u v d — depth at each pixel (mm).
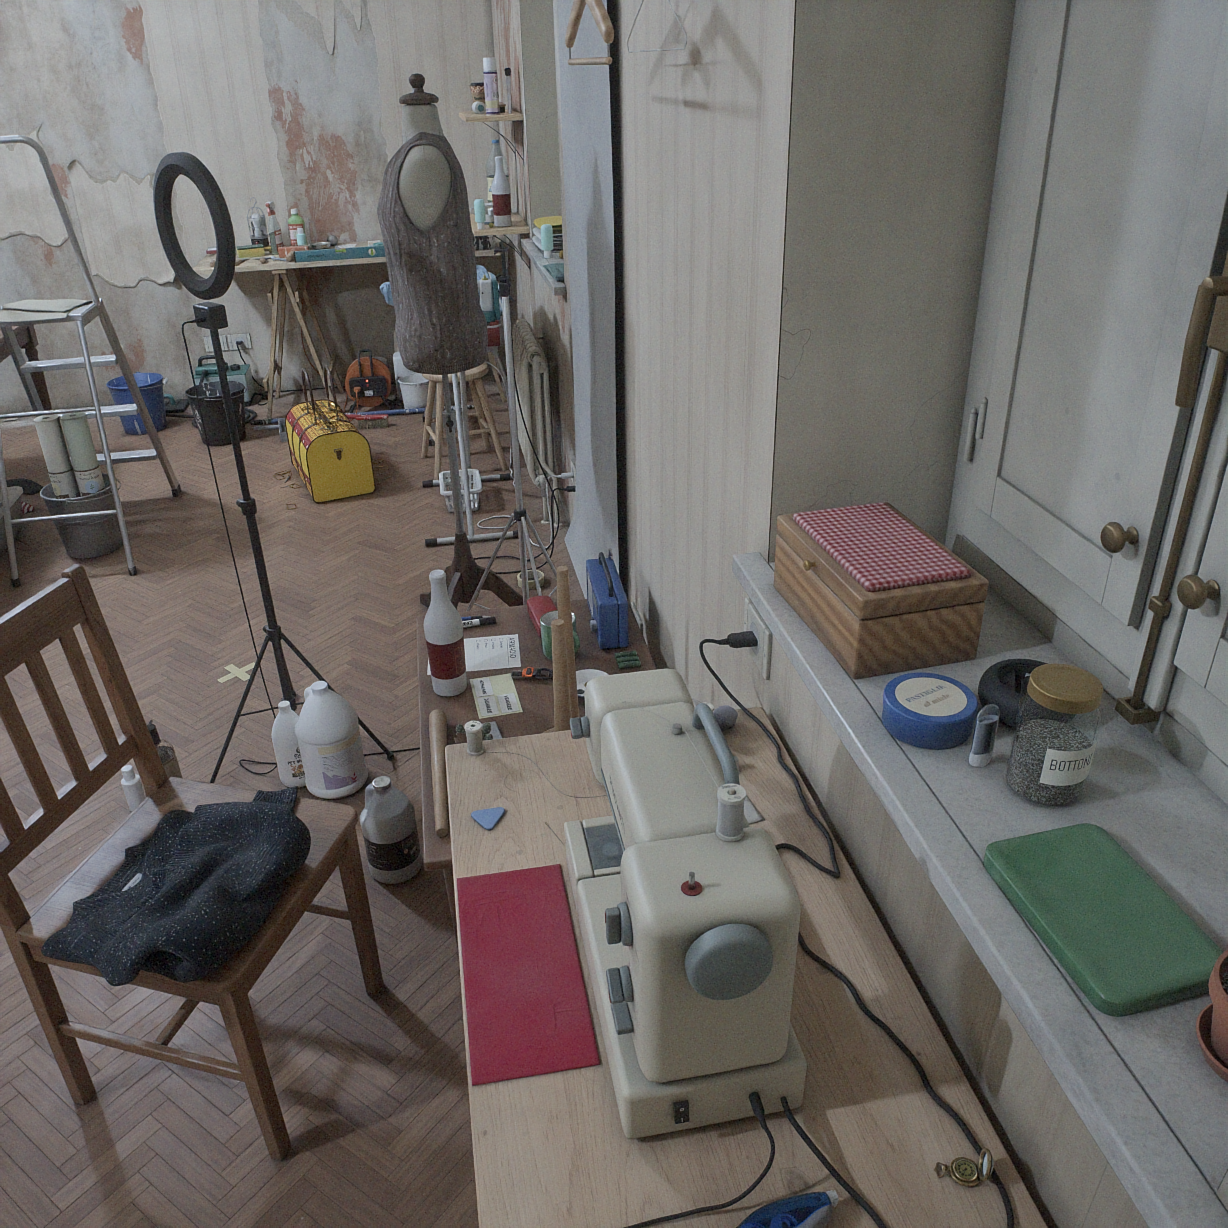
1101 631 1193
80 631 3360
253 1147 1729
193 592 3593
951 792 1047
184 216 5266
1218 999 723
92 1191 1655
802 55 1204
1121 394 1091
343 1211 1628
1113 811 1013
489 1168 927
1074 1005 806
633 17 2003
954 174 1304
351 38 5026
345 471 4280
